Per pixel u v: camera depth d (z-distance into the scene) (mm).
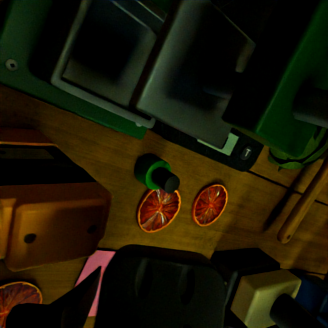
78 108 276
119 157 330
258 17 348
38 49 244
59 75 220
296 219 509
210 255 481
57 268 335
